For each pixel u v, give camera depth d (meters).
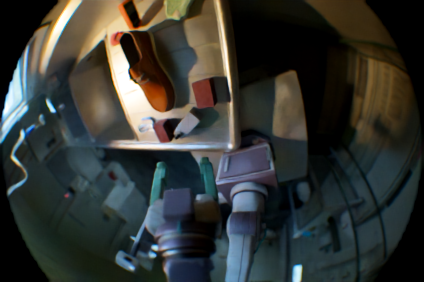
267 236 2.887
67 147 1.268
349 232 0.479
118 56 0.323
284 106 0.414
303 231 0.888
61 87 0.440
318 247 1.028
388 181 0.259
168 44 0.293
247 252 0.197
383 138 0.336
